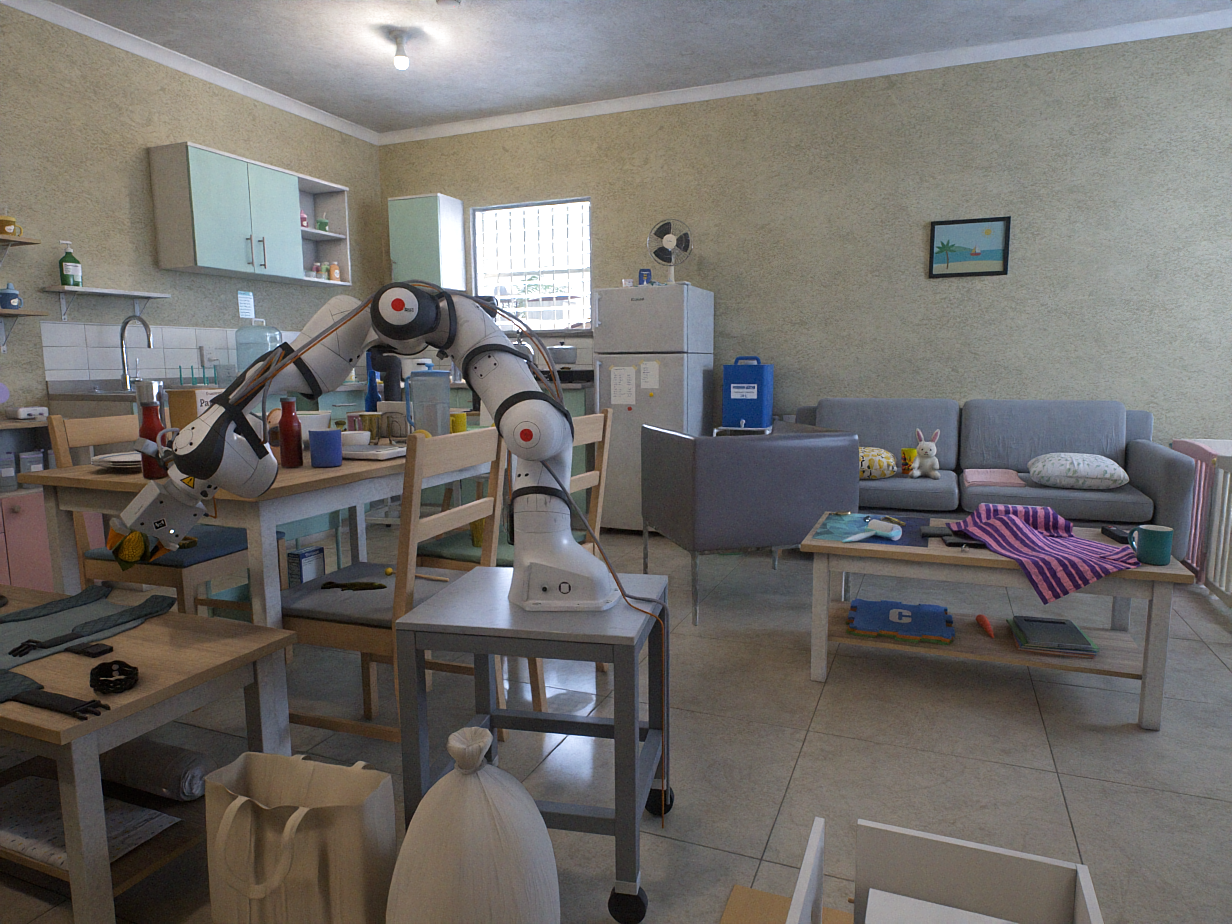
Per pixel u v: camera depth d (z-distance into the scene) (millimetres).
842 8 3570
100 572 2327
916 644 2383
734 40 3917
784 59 4170
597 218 4975
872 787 1846
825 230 4460
